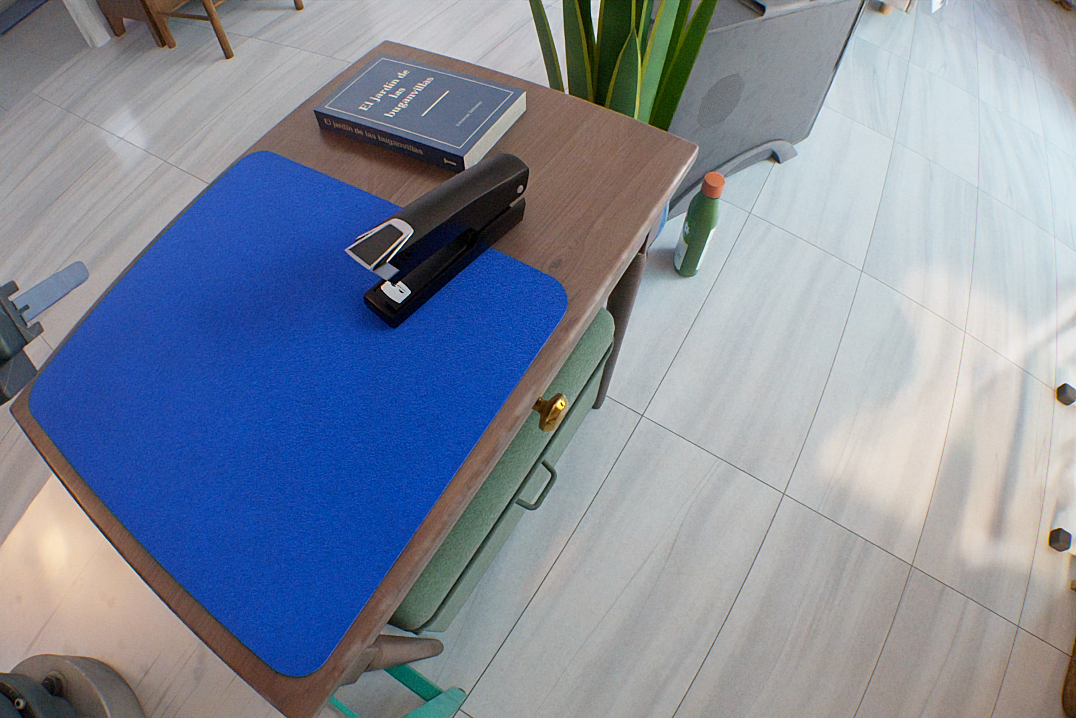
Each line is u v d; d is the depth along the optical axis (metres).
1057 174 1.353
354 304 0.424
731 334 1.092
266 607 0.323
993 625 0.794
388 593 0.330
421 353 0.403
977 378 1.028
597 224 0.455
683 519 0.931
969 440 0.965
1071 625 0.767
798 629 0.833
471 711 0.800
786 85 1.071
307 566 0.336
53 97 1.691
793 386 1.036
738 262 1.173
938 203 1.265
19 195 1.421
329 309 0.423
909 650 0.795
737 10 0.853
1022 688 0.730
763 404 1.022
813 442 0.983
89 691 0.318
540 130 0.511
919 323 1.094
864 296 1.129
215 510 0.353
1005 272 1.160
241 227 0.467
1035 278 1.152
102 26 1.797
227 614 0.321
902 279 1.149
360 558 0.338
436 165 0.491
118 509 0.352
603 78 0.749
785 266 1.167
